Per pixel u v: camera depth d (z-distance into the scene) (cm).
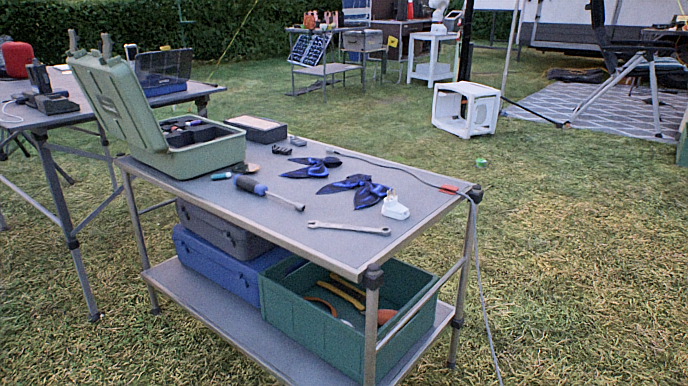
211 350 136.9
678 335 143.3
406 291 121.7
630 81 533.7
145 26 553.4
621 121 382.4
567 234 203.5
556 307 156.1
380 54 537.5
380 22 520.9
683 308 154.1
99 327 146.4
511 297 160.3
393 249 81.7
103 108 107.3
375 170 117.0
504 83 390.1
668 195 240.6
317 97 469.8
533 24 581.4
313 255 79.6
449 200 99.9
